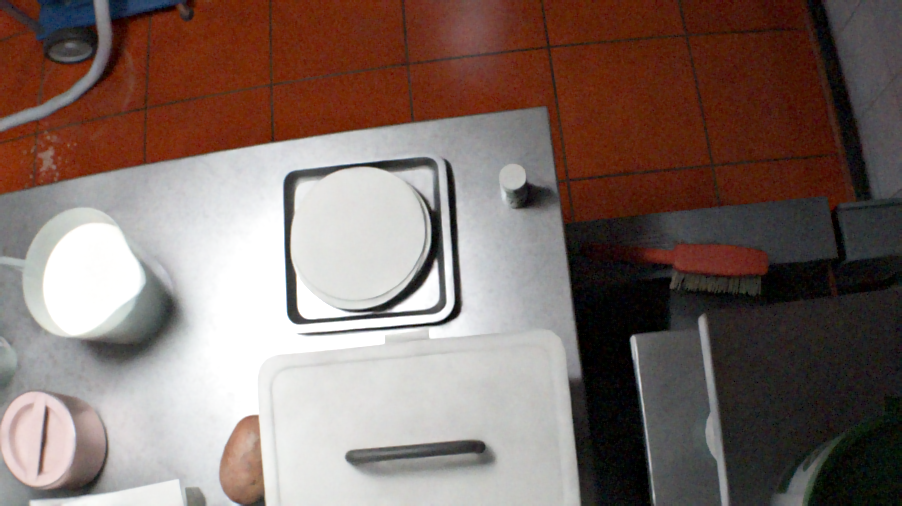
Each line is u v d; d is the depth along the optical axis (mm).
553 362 888
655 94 2094
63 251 1002
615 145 2075
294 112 2113
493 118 1145
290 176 1124
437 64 2122
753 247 1459
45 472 1002
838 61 1946
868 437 424
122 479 1078
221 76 2137
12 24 2201
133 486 1076
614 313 1554
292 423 888
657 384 902
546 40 2125
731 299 1483
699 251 1392
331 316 1105
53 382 1102
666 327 1491
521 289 1106
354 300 1076
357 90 2117
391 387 891
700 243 1463
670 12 2131
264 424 885
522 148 1137
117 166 2106
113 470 1081
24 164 2119
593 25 2129
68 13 2046
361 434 884
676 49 2113
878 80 1738
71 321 987
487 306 1103
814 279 1672
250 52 2146
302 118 2109
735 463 534
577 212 2049
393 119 2101
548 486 870
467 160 1136
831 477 421
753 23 2122
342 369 895
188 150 2105
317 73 2129
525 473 873
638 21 2129
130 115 2129
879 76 1729
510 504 868
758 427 537
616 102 2093
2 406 1099
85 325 985
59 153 2120
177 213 1136
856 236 1482
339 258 1083
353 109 2109
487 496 870
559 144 2079
